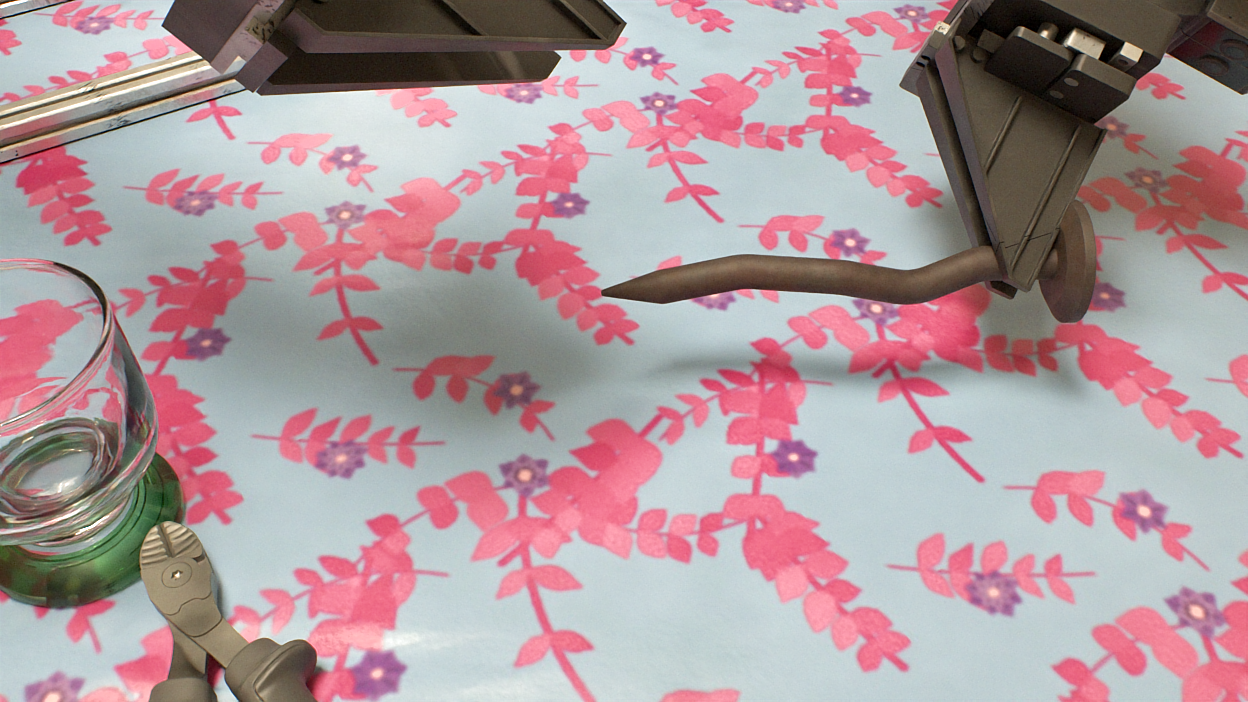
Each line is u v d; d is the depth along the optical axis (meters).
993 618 0.428
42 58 0.651
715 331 0.522
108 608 0.421
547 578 0.434
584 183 0.590
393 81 0.381
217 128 0.613
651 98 0.641
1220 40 0.466
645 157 0.606
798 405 0.494
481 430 0.481
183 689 0.378
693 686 0.407
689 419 0.488
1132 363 0.516
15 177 0.582
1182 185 0.601
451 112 0.627
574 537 0.447
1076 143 0.461
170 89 0.611
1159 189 0.599
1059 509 0.462
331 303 0.528
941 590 0.435
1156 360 0.517
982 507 0.461
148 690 0.400
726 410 0.492
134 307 0.523
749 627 0.423
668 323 0.525
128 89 0.600
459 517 0.452
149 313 0.521
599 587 0.432
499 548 0.443
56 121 0.589
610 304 0.532
